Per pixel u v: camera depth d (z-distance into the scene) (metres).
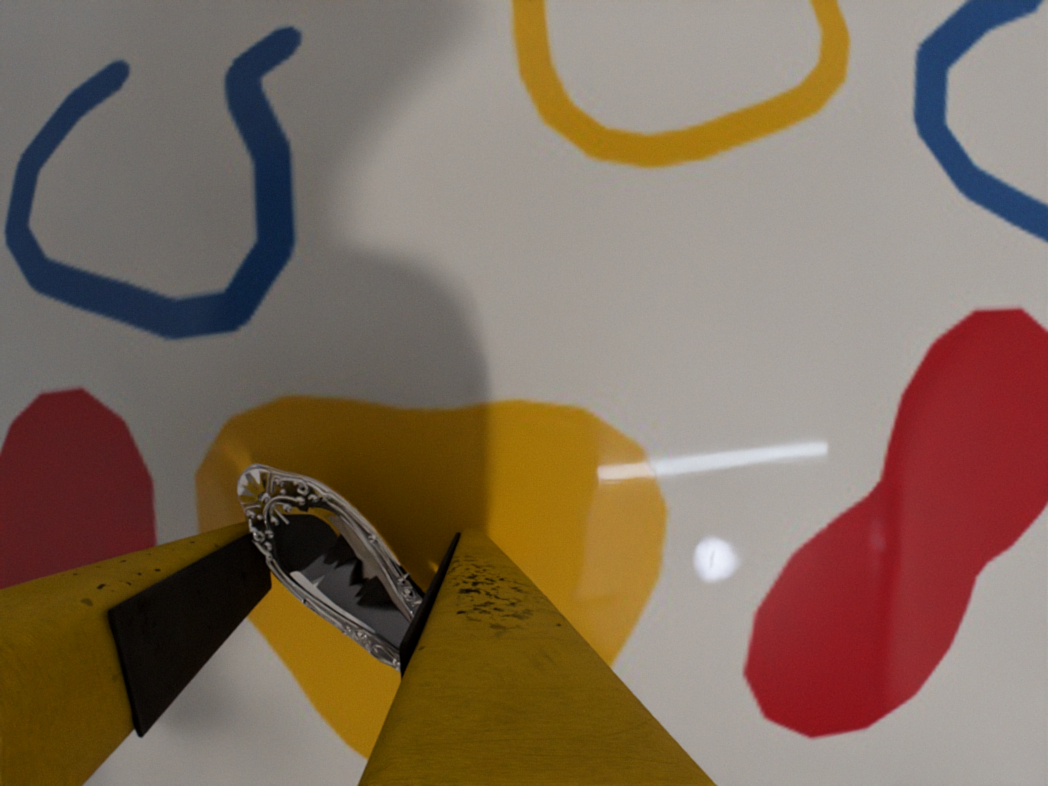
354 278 0.122
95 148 0.123
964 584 0.121
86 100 0.122
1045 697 0.122
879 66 0.112
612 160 0.118
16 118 0.123
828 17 0.112
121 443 0.128
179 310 0.125
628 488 0.123
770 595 0.123
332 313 0.123
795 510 0.121
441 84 0.118
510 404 0.123
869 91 0.113
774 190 0.116
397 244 0.121
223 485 0.127
